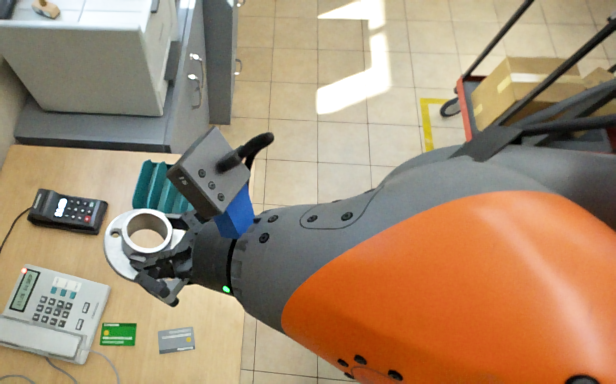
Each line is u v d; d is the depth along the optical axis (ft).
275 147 5.531
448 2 6.435
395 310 0.410
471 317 0.351
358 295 0.453
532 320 0.321
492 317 0.340
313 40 6.277
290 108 5.780
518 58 4.270
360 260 0.462
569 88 4.078
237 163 0.558
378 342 0.433
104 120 2.775
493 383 0.340
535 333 0.318
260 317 0.696
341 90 5.855
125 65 2.263
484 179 0.436
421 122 5.553
